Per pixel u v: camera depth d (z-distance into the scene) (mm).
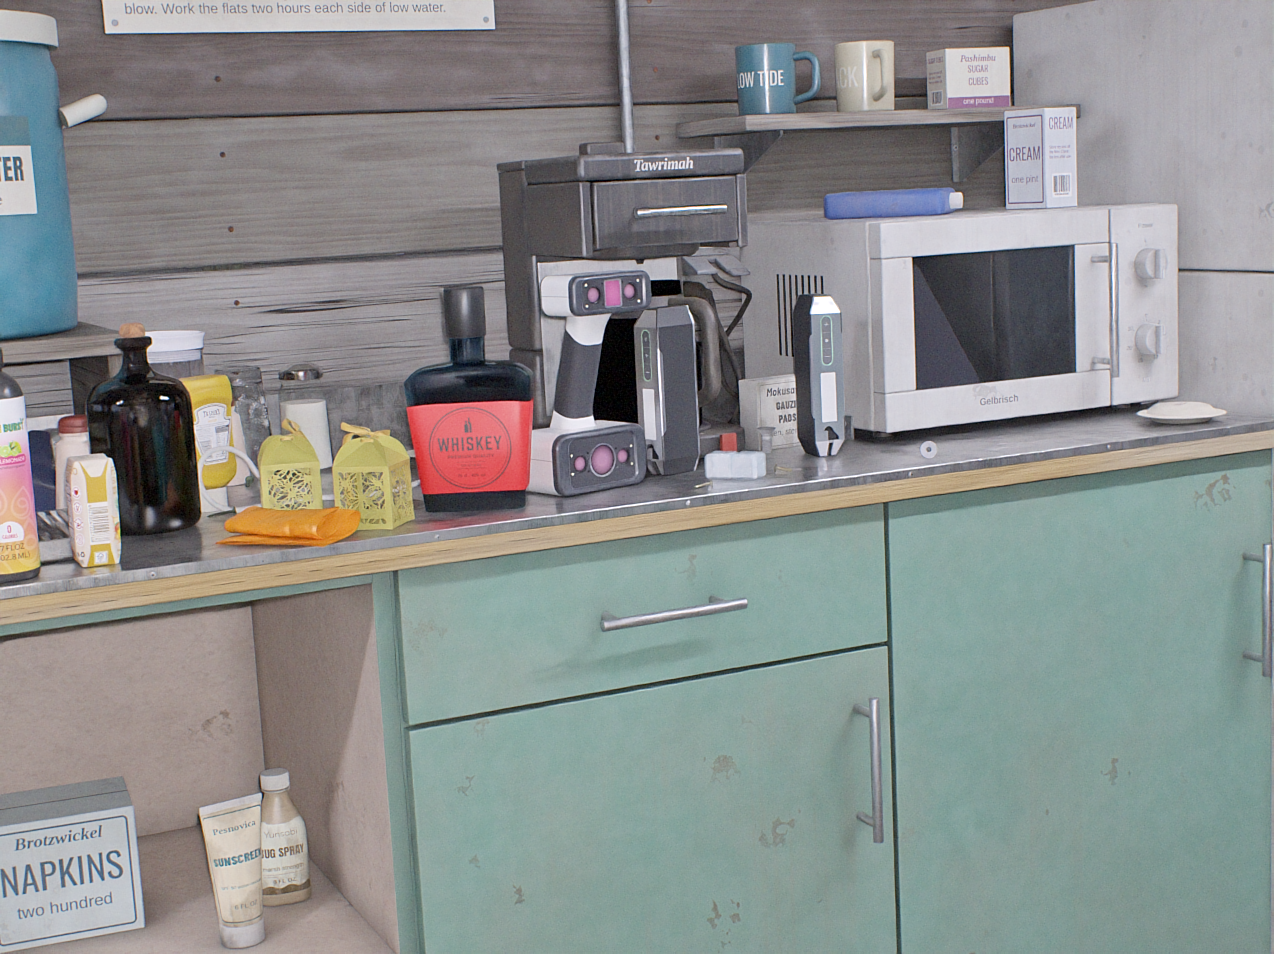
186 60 2253
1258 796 2378
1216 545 2296
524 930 1944
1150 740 2287
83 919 1997
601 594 1935
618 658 1953
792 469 2091
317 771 2133
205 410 1989
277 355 2346
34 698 2247
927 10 2700
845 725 2088
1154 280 2391
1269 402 2344
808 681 2060
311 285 2354
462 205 2428
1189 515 2271
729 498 1963
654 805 1994
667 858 2008
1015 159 2445
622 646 1953
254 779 2379
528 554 1894
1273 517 2361
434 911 1896
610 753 1963
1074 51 2607
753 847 2055
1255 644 2344
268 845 2050
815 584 2048
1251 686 2350
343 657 1974
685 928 2029
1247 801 2371
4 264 1901
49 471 2066
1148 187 2501
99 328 2057
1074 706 2229
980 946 2211
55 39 1978
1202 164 2404
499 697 1899
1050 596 2193
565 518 1883
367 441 1851
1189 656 2298
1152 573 2256
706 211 2086
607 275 1944
